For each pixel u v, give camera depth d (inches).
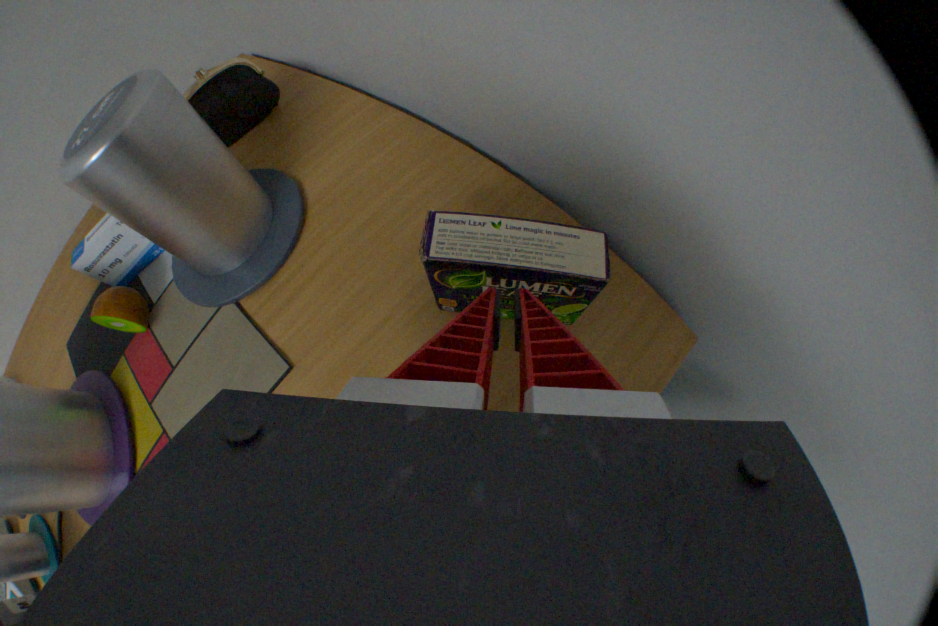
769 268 4.42
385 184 9.87
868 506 2.89
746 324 6.03
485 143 9.91
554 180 8.89
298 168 10.77
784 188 2.96
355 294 9.48
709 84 2.88
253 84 9.97
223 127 10.69
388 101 11.64
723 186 4.29
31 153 9.54
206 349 10.23
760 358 6.13
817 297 3.46
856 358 2.87
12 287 13.40
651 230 7.15
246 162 11.46
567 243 5.62
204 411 2.44
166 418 10.24
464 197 9.25
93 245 9.16
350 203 10.02
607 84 4.73
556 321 4.28
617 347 7.77
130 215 6.45
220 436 2.16
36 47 5.27
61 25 5.42
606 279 5.38
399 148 10.01
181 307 10.79
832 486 4.58
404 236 9.45
